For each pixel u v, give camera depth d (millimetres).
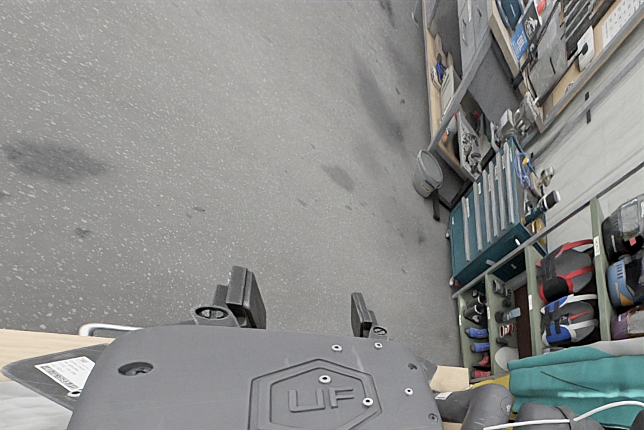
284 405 63
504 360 1596
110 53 711
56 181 631
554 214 1559
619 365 488
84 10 682
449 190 1926
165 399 51
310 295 1084
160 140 774
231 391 58
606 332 947
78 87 666
